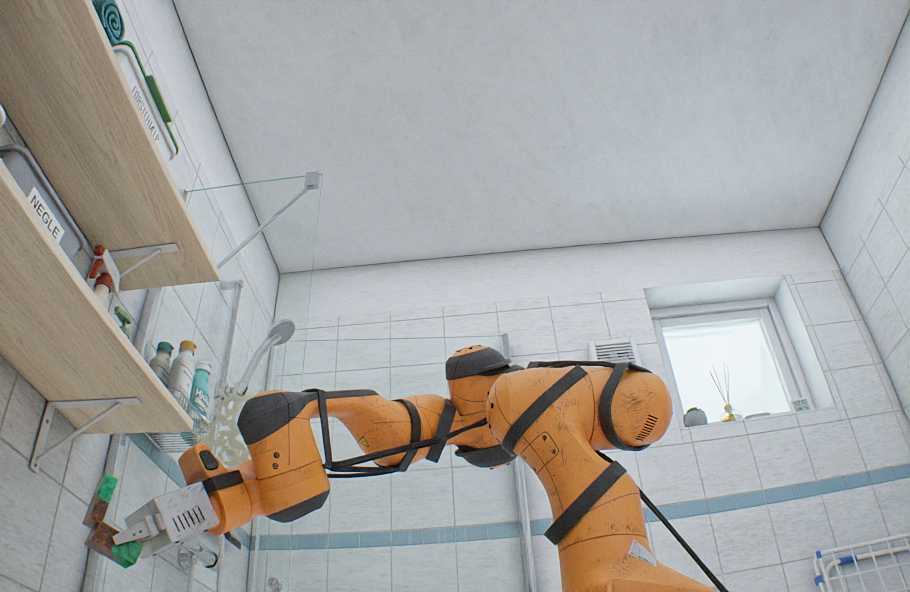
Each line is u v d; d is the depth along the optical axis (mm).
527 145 2226
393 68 1967
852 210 2299
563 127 2168
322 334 2491
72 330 907
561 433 794
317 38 1869
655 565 692
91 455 1196
